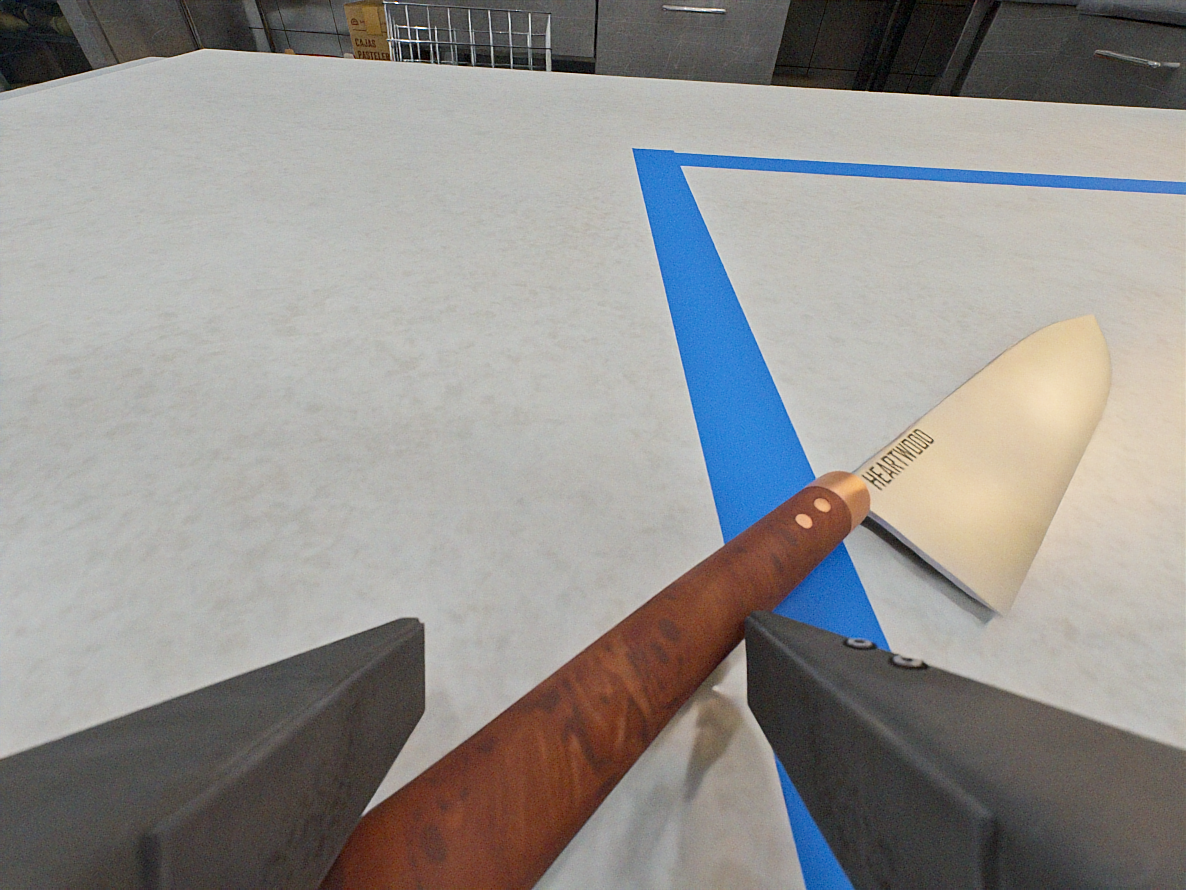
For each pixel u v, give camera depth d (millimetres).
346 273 226
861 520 127
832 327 214
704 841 88
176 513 131
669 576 125
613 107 487
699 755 97
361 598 117
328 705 62
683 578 104
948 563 123
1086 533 141
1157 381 197
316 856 59
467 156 356
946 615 121
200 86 460
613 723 81
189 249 235
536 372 181
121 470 140
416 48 1436
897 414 175
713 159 380
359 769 70
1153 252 291
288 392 167
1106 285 257
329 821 62
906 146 437
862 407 176
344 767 65
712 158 381
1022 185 371
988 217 320
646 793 92
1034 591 127
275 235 250
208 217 261
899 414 175
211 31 1738
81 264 219
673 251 260
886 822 51
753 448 159
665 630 92
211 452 146
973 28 1350
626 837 88
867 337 210
